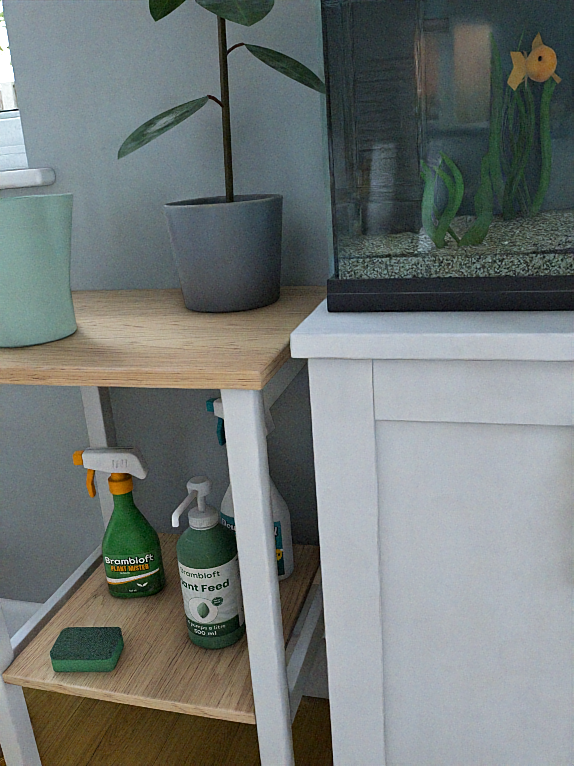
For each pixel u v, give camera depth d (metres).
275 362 0.672
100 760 1.144
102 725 1.217
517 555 0.616
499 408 0.570
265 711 0.777
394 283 0.620
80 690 0.845
